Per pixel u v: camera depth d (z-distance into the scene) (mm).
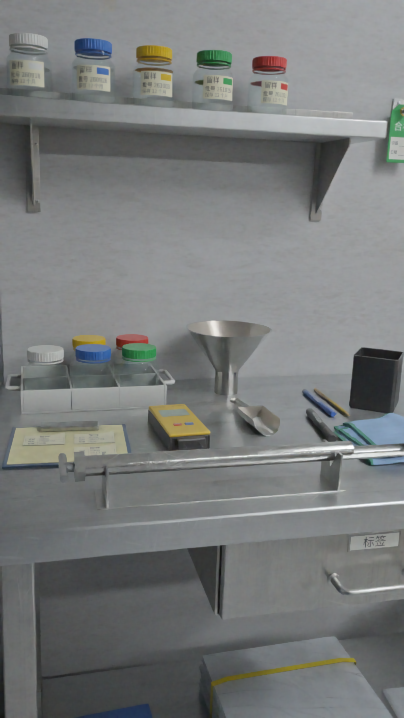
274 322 1390
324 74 1291
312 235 1364
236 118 1121
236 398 1191
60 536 742
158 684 1420
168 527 771
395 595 911
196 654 1541
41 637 1437
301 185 1333
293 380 1387
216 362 1240
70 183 1229
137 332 1326
